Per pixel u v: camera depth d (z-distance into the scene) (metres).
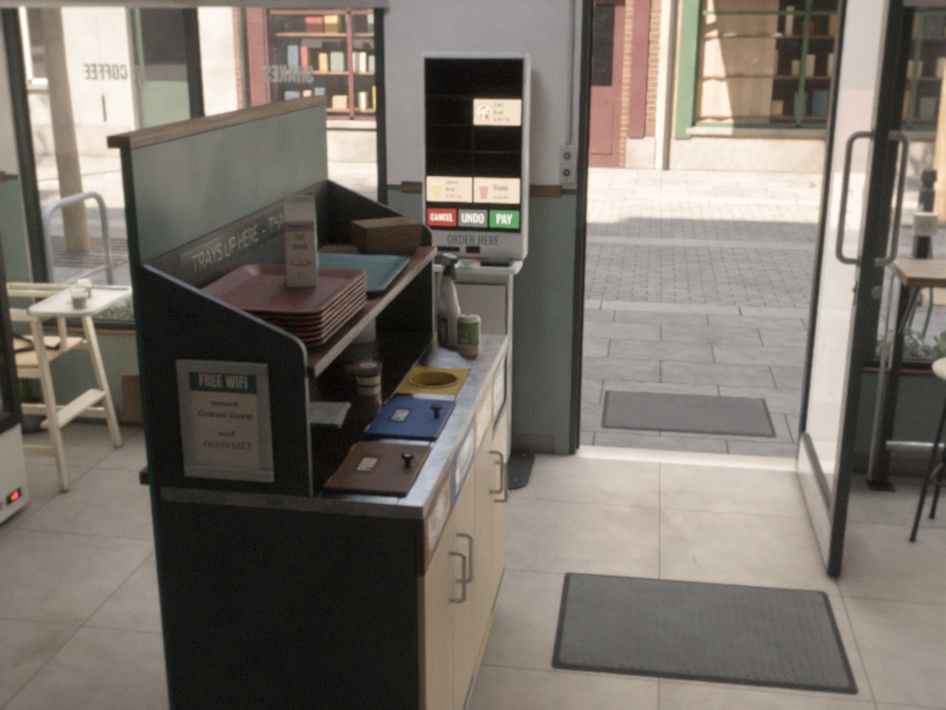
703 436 5.050
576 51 4.342
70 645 3.340
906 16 4.128
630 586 3.686
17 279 5.037
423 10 4.394
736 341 6.567
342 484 2.211
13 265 5.020
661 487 4.492
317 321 2.183
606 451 4.856
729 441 4.990
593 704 3.057
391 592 2.205
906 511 4.277
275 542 2.217
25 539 4.024
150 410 2.178
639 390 5.682
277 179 2.826
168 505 2.233
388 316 3.347
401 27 4.428
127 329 5.039
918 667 3.238
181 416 2.157
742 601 3.592
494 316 4.514
